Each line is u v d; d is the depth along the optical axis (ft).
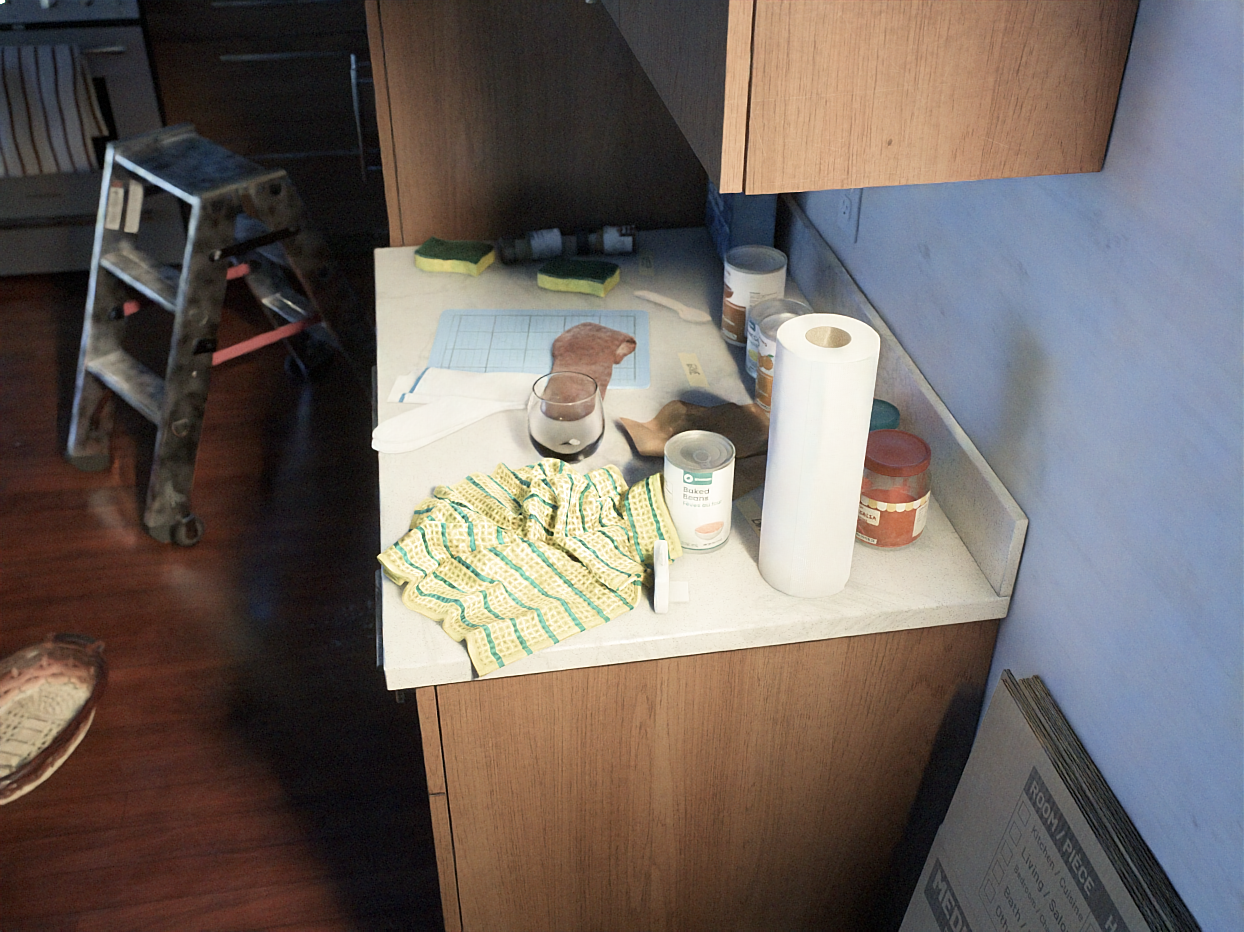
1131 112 3.324
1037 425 4.009
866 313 5.314
